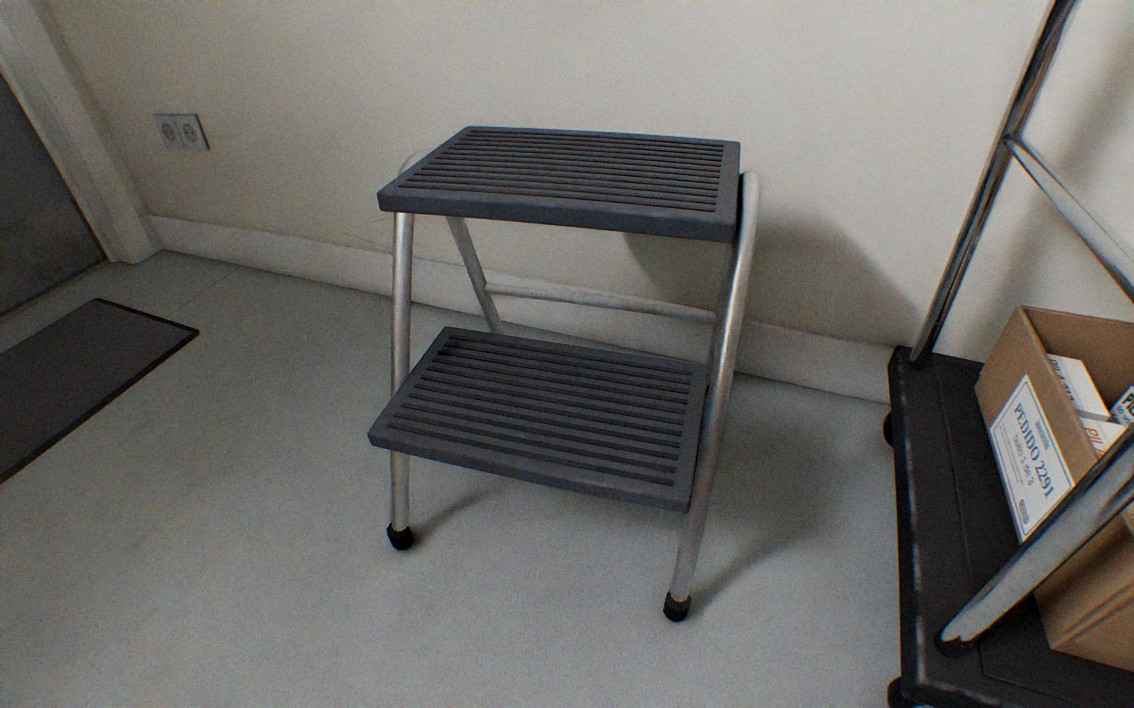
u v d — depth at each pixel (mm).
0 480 798
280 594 652
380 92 895
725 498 746
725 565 666
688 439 549
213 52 975
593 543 703
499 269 1034
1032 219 628
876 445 802
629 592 646
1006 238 654
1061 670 389
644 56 706
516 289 823
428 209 519
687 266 877
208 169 1189
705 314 755
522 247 983
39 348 1090
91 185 1247
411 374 645
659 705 541
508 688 562
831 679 546
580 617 624
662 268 898
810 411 866
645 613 624
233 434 877
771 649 579
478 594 652
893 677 541
